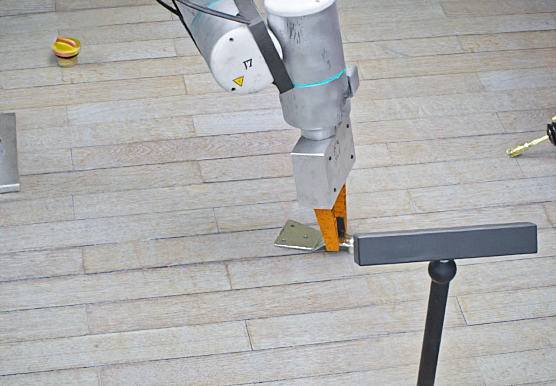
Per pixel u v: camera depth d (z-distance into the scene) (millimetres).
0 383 1912
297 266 2112
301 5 1879
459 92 2471
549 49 2587
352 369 1954
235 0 1956
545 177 2294
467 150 2343
